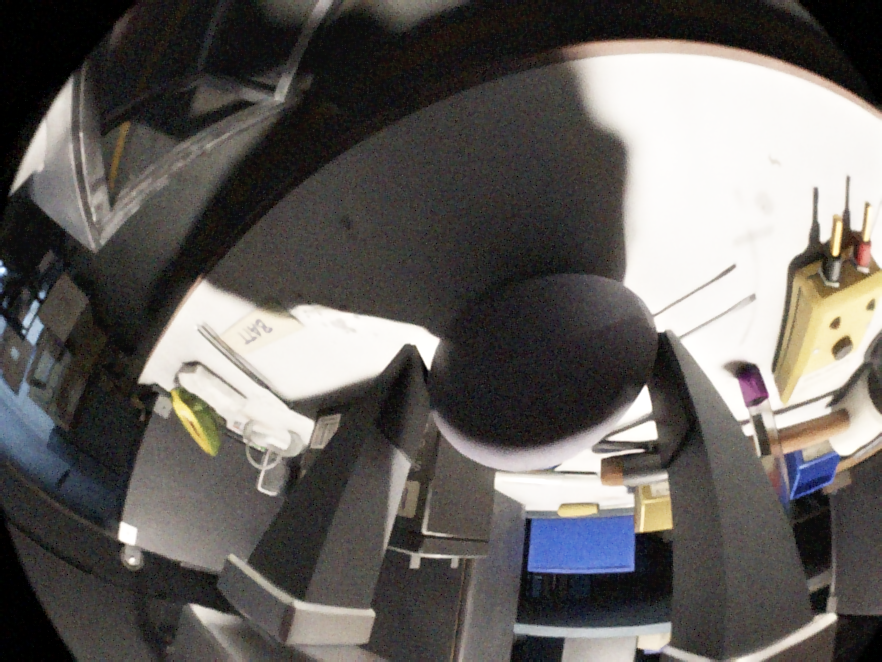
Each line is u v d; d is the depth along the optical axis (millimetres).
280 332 141
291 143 652
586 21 316
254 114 377
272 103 417
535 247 86
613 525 659
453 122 56
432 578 350
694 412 52
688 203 60
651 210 66
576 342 62
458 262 95
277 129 600
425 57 458
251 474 503
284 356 166
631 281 90
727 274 75
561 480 310
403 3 316
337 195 75
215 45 227
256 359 176
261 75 424
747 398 111
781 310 78
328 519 56
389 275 103
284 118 572
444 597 328
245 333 146
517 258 91
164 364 233
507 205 75
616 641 488
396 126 57
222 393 221
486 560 383
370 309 120
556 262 89
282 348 158
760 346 99
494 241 86
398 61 466
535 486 416
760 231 57
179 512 322
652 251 78
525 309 68
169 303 1419
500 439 70
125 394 2400
